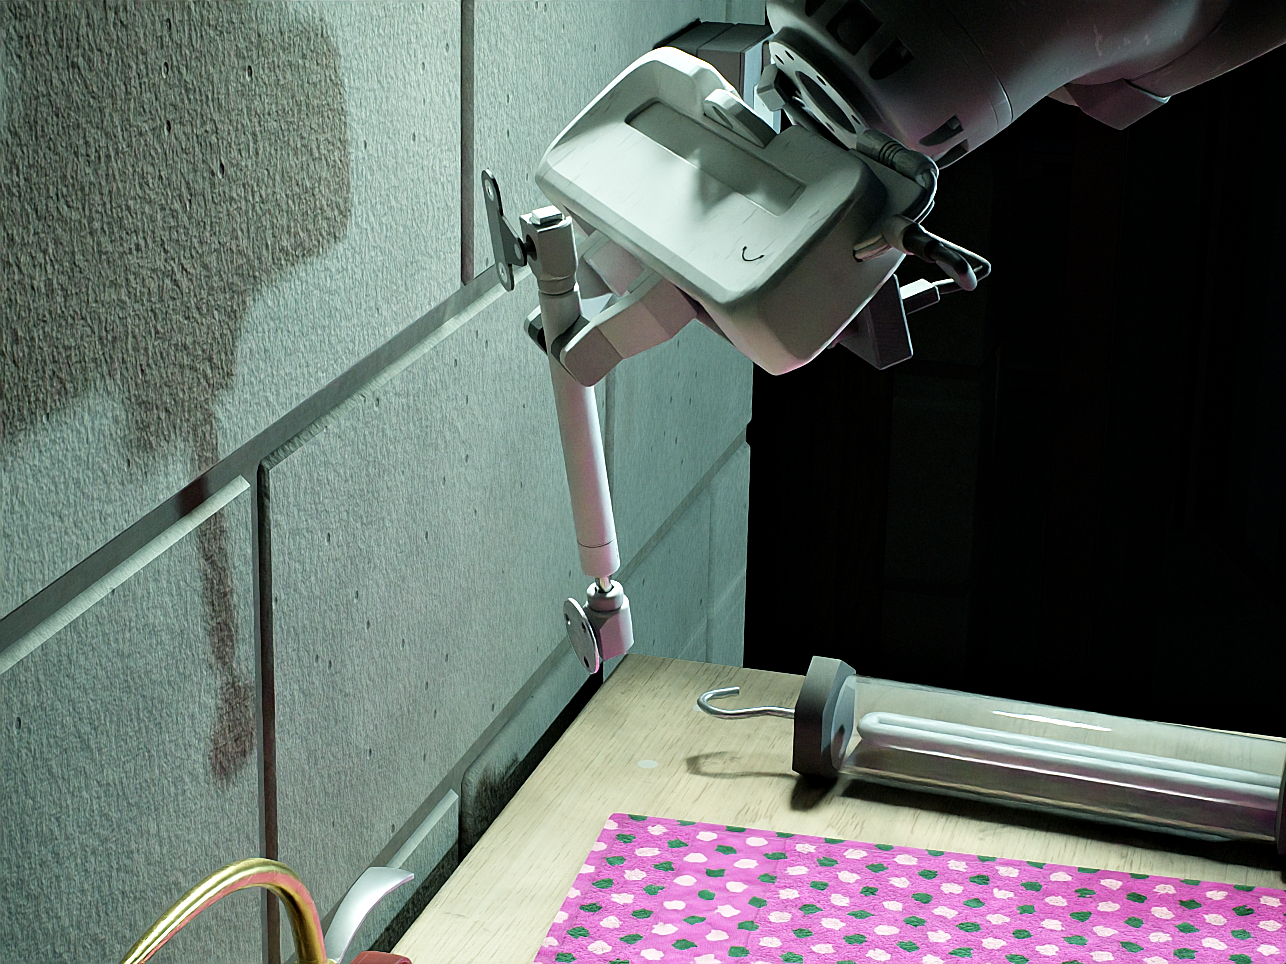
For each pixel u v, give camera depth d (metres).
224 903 1.061
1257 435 4.050
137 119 0.918
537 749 1.433
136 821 0.978
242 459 1.042
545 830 1.323
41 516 0.883
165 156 0.941
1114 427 2.782
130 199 0.919
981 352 2.736
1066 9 1.017
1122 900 1.259
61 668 0.910
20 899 0.900
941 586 2.819
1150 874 1.293
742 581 1.840
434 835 1.292
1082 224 2.668
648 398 1.566
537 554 1.398
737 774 1.386
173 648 0.992
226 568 1.029
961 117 1.026
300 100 1.046
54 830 0.917
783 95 1.071
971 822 1.341
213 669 1.027
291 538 1.086
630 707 1.461
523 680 1.398
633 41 1.459
